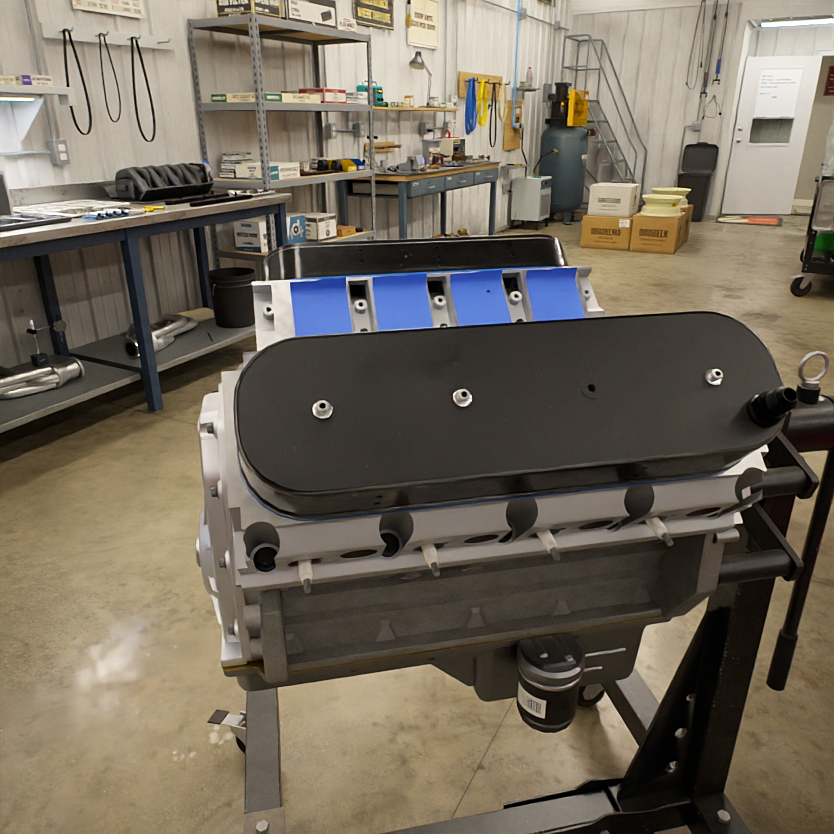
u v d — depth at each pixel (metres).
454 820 1.206
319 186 5.298
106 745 1.569
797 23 8.623
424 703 1.677
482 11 7.225
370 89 4.830
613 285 5.851
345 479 0.517
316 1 4.247
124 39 3.601
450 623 0.846
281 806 1.244
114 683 1.741
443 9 6.509
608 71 9.622
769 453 0.837
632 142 9.792
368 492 0.522
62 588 2.096
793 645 1.152
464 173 6.029
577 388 0.575
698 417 0.581
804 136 9.561
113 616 1.977
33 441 3.059
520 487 0.574
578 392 0.574
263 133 3.974
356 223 5.875
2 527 2.413
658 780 1.236
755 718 1.630
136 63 3.733
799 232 8.486
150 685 1.735
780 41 9.416
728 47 8.873
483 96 7.423
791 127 9.576
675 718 1.180
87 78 3.493
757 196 9.945
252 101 4.021
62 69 3.377
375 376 0.553
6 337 3.377
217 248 4.435
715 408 0.586
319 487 0.512
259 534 0.600
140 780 1.485
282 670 0.773
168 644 1.870
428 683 1.736
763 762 1.519
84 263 3.659
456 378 0.563
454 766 1.513
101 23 3.514
